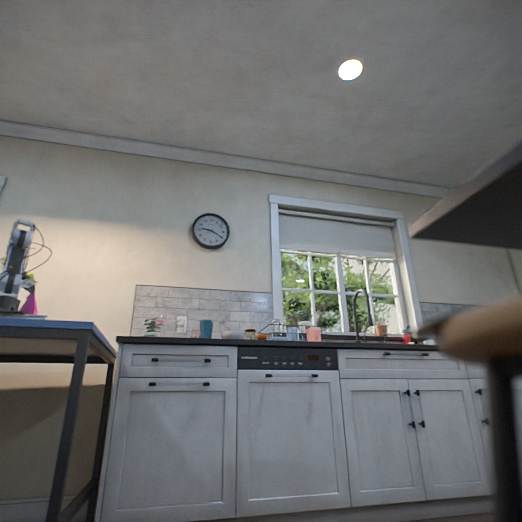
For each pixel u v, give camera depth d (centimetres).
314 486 177.5
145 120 268.3
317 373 198.4
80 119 266.5
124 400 170.2
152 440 167.6
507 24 203.6
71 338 137.1
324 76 234.3
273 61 223.6
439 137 289.8
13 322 132.9
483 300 324.4
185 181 293.3
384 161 317.7
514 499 25.8
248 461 173.7
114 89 241.7
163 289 255.2
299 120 270.4
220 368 186.5
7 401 209.0
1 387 210.8
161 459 165.7
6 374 213.8
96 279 247.0
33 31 203.7
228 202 296.0
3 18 196.7
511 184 53.3
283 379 192.5
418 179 344.0
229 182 303.6
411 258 321.7
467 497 201.6
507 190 54.8
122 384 172.5
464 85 242.5
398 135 287.0
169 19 198.4
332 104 256.4
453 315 30.2
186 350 185.6
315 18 199.0
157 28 203.1
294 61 223.8
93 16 196.3
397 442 195.8
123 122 269.9
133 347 179.8
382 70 230.7
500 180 52.3
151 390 174.7
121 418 167.2
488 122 275.0
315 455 182.9
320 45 214.0
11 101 250.0
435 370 217.2
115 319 240.4
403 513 190.1
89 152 281.5
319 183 327.5
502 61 225.7
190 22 200.1
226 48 215.0
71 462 205.8
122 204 272.2
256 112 262.4
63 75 231.0
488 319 24.2
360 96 250.0
